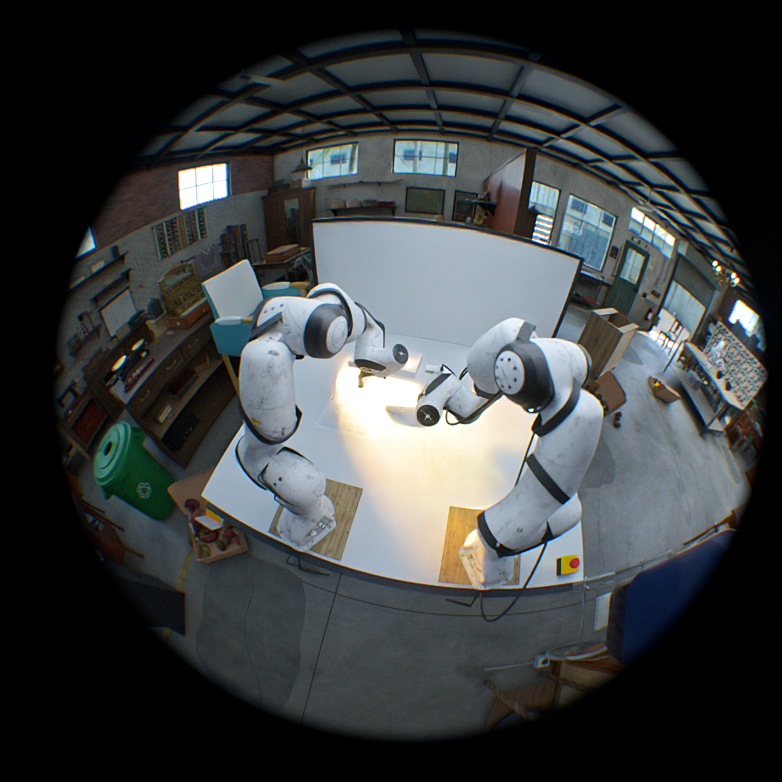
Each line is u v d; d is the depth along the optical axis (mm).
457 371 1312
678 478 1476
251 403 356
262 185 3739
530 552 642
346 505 748
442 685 578
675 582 224
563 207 3607
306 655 669
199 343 1549
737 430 1399
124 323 1571
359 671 644
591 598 894
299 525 593
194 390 1595
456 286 1253
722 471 1282
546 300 1178
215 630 570
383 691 534
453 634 880
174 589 624
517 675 562
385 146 3431
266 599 908
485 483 849
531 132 2044
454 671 663
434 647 813
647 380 2838
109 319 1340
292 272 3806
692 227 1578
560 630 770
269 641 674
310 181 4009
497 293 1228
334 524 685
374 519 732
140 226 1342
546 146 2299
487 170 3517
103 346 1340
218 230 3189
